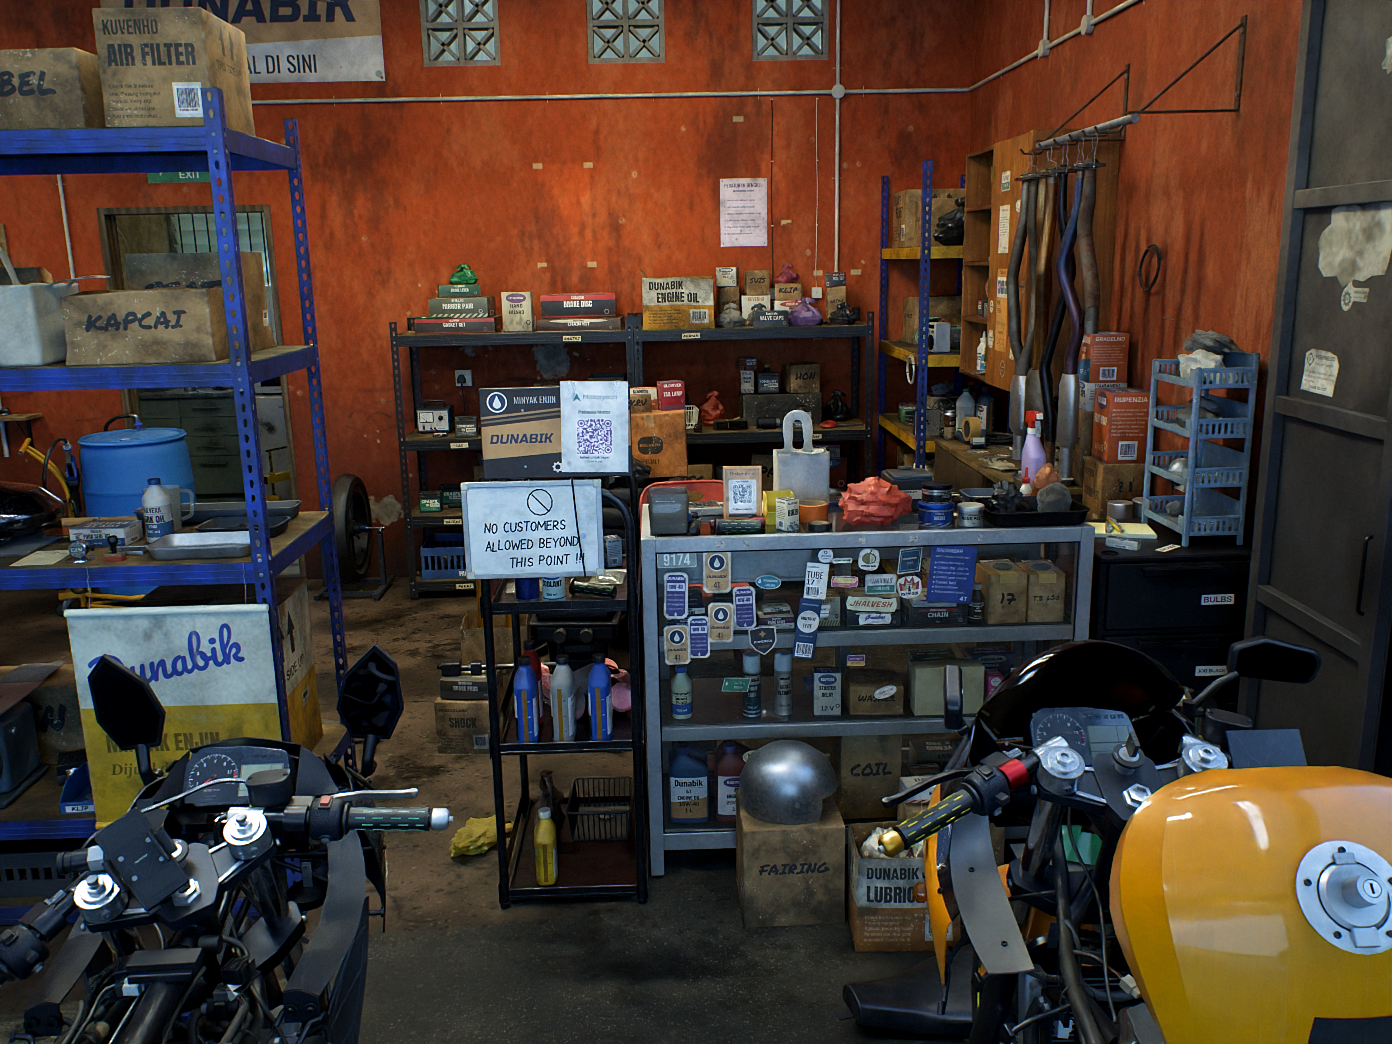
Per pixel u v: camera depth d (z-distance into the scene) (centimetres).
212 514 335.9
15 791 317.3
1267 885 109.9
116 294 279.8
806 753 302.1
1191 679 320.9
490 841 344.9
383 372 627.0
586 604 296.5
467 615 453.2
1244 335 329.0
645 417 518.3
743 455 643.1
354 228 609.6
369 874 204.0
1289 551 280.4
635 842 342.2
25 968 151.9
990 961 158.2
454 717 411.0
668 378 632.2
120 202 603.2
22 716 322.3
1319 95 263.2
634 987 279.6
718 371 632.2
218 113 266.6
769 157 607.7
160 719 190.6
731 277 604.3
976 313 520.3
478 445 590.4
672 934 301.3
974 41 594.5
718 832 325.6
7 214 602.9
